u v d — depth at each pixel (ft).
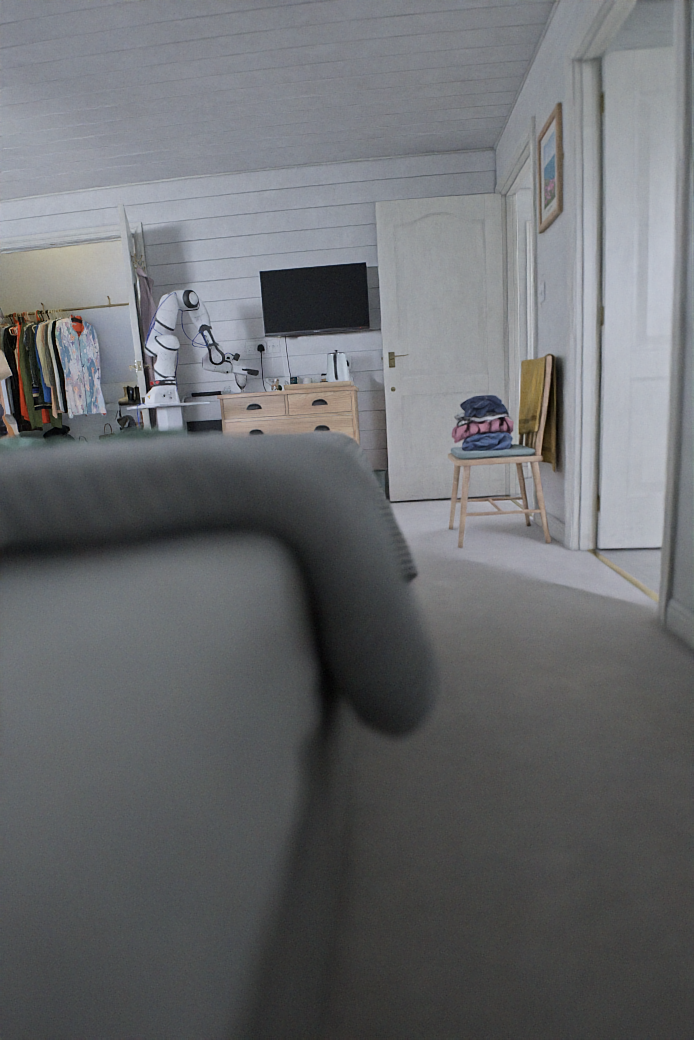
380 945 2.336
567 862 2.699
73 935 0.497
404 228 11.693
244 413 11.753
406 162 11.912
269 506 1.520
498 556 8.071
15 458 2.212
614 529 7.883
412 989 2.139
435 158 11.857
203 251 12.571
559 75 7.423
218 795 0.933
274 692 1.316
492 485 12.727
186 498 1.419
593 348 7.540
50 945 0.468
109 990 0.553
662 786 3.171
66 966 0.481
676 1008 1.976
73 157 10.845
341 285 12.099
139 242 12.573
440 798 3.223
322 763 2.212
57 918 0.484
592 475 7.893
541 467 9.627
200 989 0.800
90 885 0.536
